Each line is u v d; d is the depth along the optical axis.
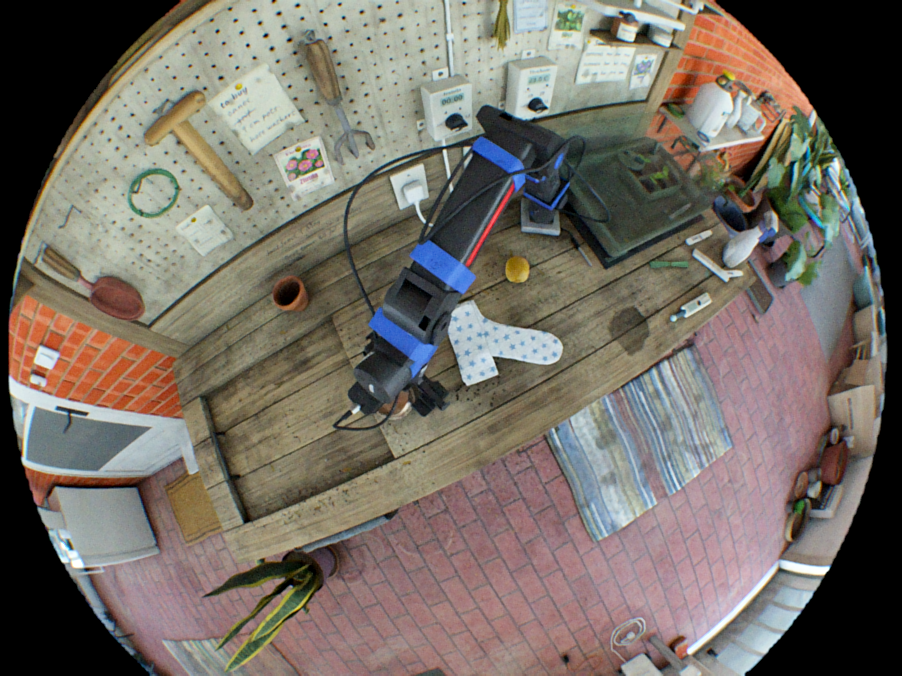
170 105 0.234
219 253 0.542
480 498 1.420
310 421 0.687
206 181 0.390
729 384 1.443
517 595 1.295
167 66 0.192
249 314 0.722
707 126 0.657
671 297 0.672
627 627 1.183
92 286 0.337
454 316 0.678
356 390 0.471
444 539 1.384
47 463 0.572
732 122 0.673
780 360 1.438
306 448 0.674
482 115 0.299
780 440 1.324
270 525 0.609
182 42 0.160
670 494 1.340
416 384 0.535
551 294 0.689
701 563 1.225
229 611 1.293
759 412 1.385
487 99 0.515
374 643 1.254
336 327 0.700
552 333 0.670
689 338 1.519
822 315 1.461
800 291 1.522
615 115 0.659
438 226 0.334
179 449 1.421
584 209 0.687
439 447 0.633
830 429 1.258
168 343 0.643
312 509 0.615
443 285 0.356
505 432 0.632
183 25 0.099
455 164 0.649
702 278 0.679
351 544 1.395
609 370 0.646
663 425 1.427
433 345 0.403
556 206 0.629
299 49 0.282
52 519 0.478
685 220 0.649
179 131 0.263
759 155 1.449
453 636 1.254
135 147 0.249
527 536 1.364
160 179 0.325
